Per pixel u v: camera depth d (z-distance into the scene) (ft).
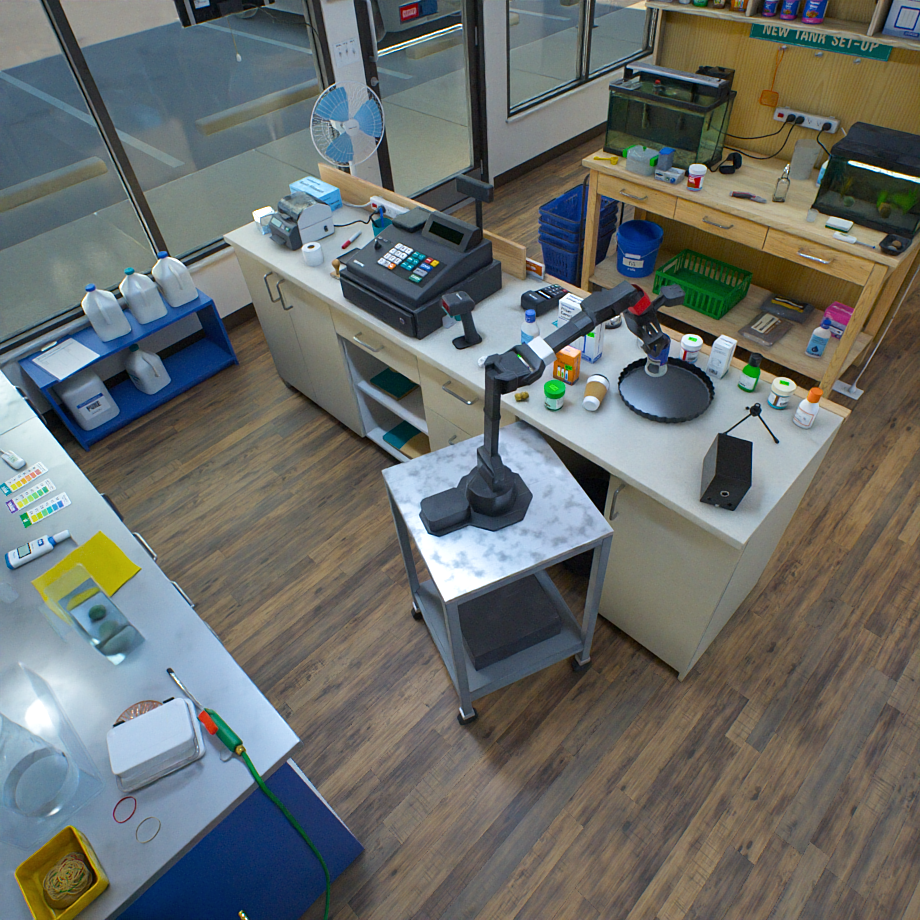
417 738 6.962
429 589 7.404
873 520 8.555
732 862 6.004
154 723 4.055
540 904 5.868
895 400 10.077
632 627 7.161
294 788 4.430
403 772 6.729
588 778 6.589
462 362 6.655
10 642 4.723
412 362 7.252
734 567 5.350
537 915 5.812
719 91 8.855
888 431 9.635
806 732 6.766
